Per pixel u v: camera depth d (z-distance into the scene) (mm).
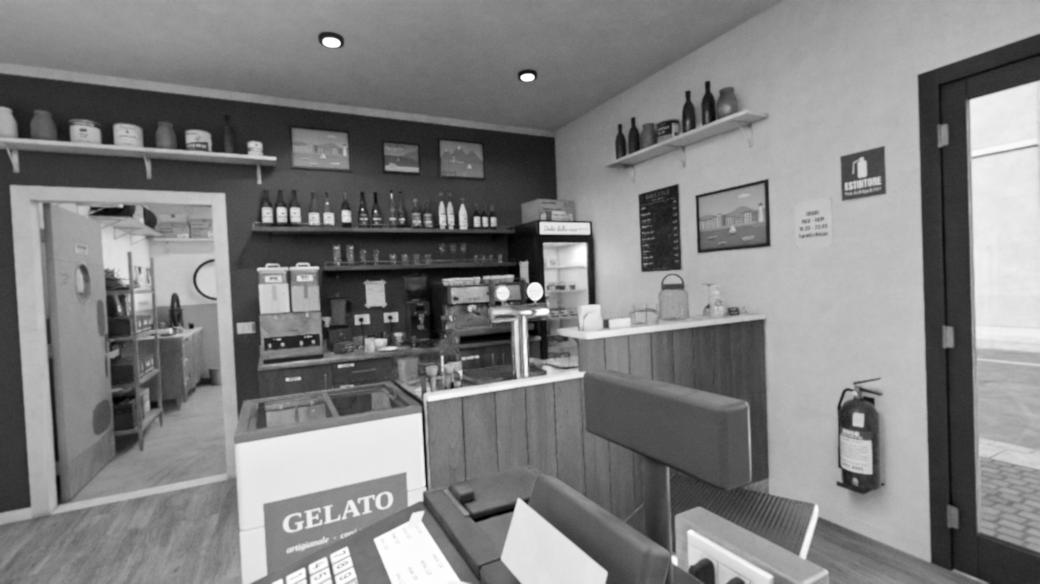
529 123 4596
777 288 2800
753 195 2901
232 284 3565
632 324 2562
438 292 4022
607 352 2328
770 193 2810
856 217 2405
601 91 3887
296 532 1693
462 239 4405
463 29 2847
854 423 2294
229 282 3546
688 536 627
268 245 3675
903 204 2225
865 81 2340
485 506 540
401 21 2732
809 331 2645
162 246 7189
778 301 2799
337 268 3694
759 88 2840
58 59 2987
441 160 4306
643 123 3721
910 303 2219
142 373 4597
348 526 1774
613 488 2342
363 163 4001
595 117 4254
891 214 2270
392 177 4112
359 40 2920
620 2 2640
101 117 3219
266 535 1650
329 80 3458
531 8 2660
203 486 3440
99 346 3937
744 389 2785
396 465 1856
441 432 1940
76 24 2618
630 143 3657
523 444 2113
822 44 2510
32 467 3048
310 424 1716
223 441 4476
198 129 3470
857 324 2426
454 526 506
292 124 3754
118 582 2318
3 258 2997
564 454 2212
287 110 3738
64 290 3362
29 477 3041
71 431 3351
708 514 655
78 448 3446
